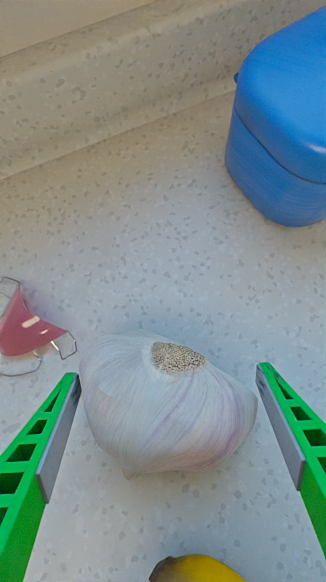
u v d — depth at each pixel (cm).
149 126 20.0
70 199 18.8
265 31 18.0
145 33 15.6
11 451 8.8
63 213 18.6
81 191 18.9
